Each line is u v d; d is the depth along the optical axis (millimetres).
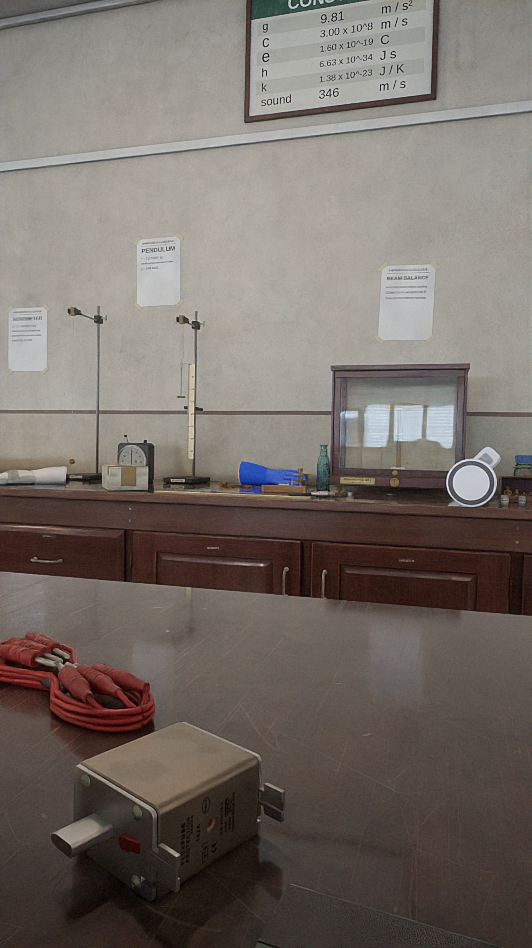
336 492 2236
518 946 183
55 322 2991
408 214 2545
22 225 3022
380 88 2551
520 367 2452
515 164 2433
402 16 2519
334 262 2630
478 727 328
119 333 2904
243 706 349
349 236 2610
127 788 209
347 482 2273
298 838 232
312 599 600
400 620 532
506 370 2466
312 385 2672
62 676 343
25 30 2983
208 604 573
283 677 394
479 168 2468
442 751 301
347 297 2621
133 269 2875
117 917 191
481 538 1763
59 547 2109
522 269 2438
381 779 275
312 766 285
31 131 2992
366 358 2608
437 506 1779
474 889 207
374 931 170
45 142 2974
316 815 247
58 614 529
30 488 2133
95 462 2959
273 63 2664
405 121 2521
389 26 2534
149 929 187
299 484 2285
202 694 365
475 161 2471
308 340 2670
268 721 331
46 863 215
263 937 167
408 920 174
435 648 459
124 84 2857
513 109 2413
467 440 2513
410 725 329
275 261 2697
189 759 229
